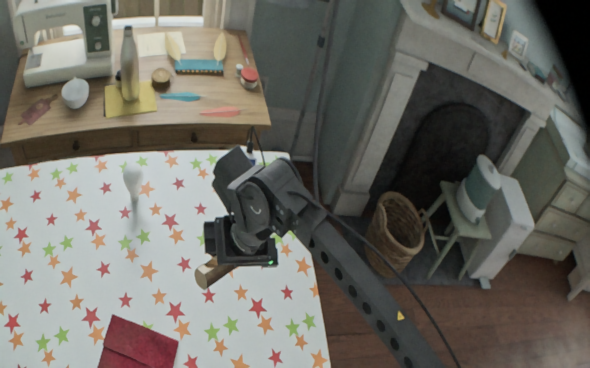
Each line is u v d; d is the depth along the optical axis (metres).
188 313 1.082
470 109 1.539
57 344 1.049
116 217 1.172
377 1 1.345
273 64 1.868
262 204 0.561
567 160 1.414
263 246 0.711
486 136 1.655
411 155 1.865
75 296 1.091
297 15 1.629
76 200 1.190
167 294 1.098
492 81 1.333
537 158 1.711
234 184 0.599
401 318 0.480
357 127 1.792
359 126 1.786
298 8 1.598
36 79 1.467
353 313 2.048
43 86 1.507
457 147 1.766
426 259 2.176
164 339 1.045
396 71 1.447
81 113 1.450
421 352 0.461
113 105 1.461
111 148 1.547
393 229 2.174
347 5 1.547
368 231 2.113
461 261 2.191
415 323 2.043
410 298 2.091
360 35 1.557
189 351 1.050
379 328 0.510
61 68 1.453
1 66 1.737
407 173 1.977
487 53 1.093
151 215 1.175
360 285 0.501
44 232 1.154
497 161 1.808
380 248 2.005
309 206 0.553
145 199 1.193
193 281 1.111
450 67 1.355
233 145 1.569
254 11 1.629
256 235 0.644
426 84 1.505
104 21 1.340
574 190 1.504
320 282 2.100
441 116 1.610
